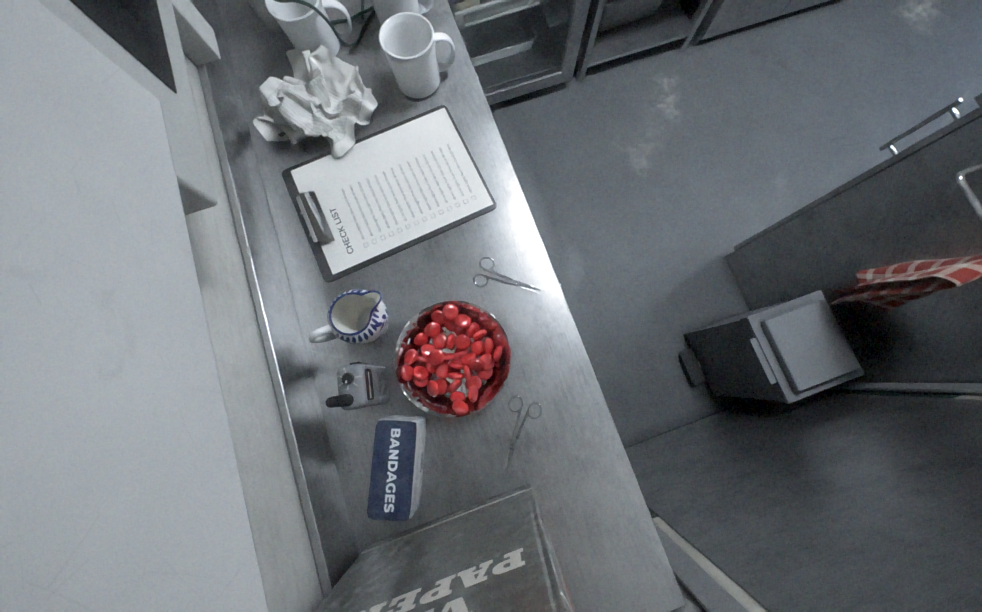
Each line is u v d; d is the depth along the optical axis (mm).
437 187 640
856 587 467
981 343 845
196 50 561
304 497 468
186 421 168
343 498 548
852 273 1073
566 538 543
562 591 274
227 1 714
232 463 186
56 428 120
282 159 653
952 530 500
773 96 1712
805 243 1184
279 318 544
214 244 476
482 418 574
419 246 624
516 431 570
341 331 552
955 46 1767
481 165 653
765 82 1726
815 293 1114
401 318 602
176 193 213
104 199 166
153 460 147
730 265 1547
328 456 547
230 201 541
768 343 1085
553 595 271
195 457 167
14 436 109
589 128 1677
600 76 1727
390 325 600
